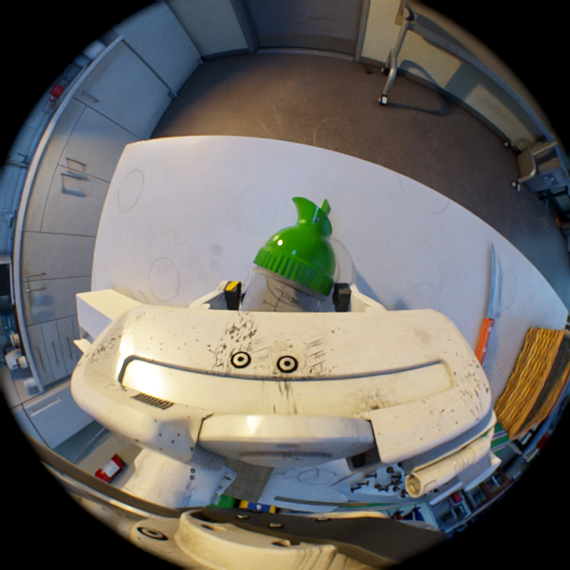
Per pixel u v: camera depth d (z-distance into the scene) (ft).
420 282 0.572
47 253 1.612
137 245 0.703
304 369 0.209
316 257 0.413
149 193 0.679
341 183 0.584
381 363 0.210
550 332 0.283
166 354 0.211
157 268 0.693
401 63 1.975
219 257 0.653
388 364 0.207
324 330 0.267
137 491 0.269
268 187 0.615
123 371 0.178
